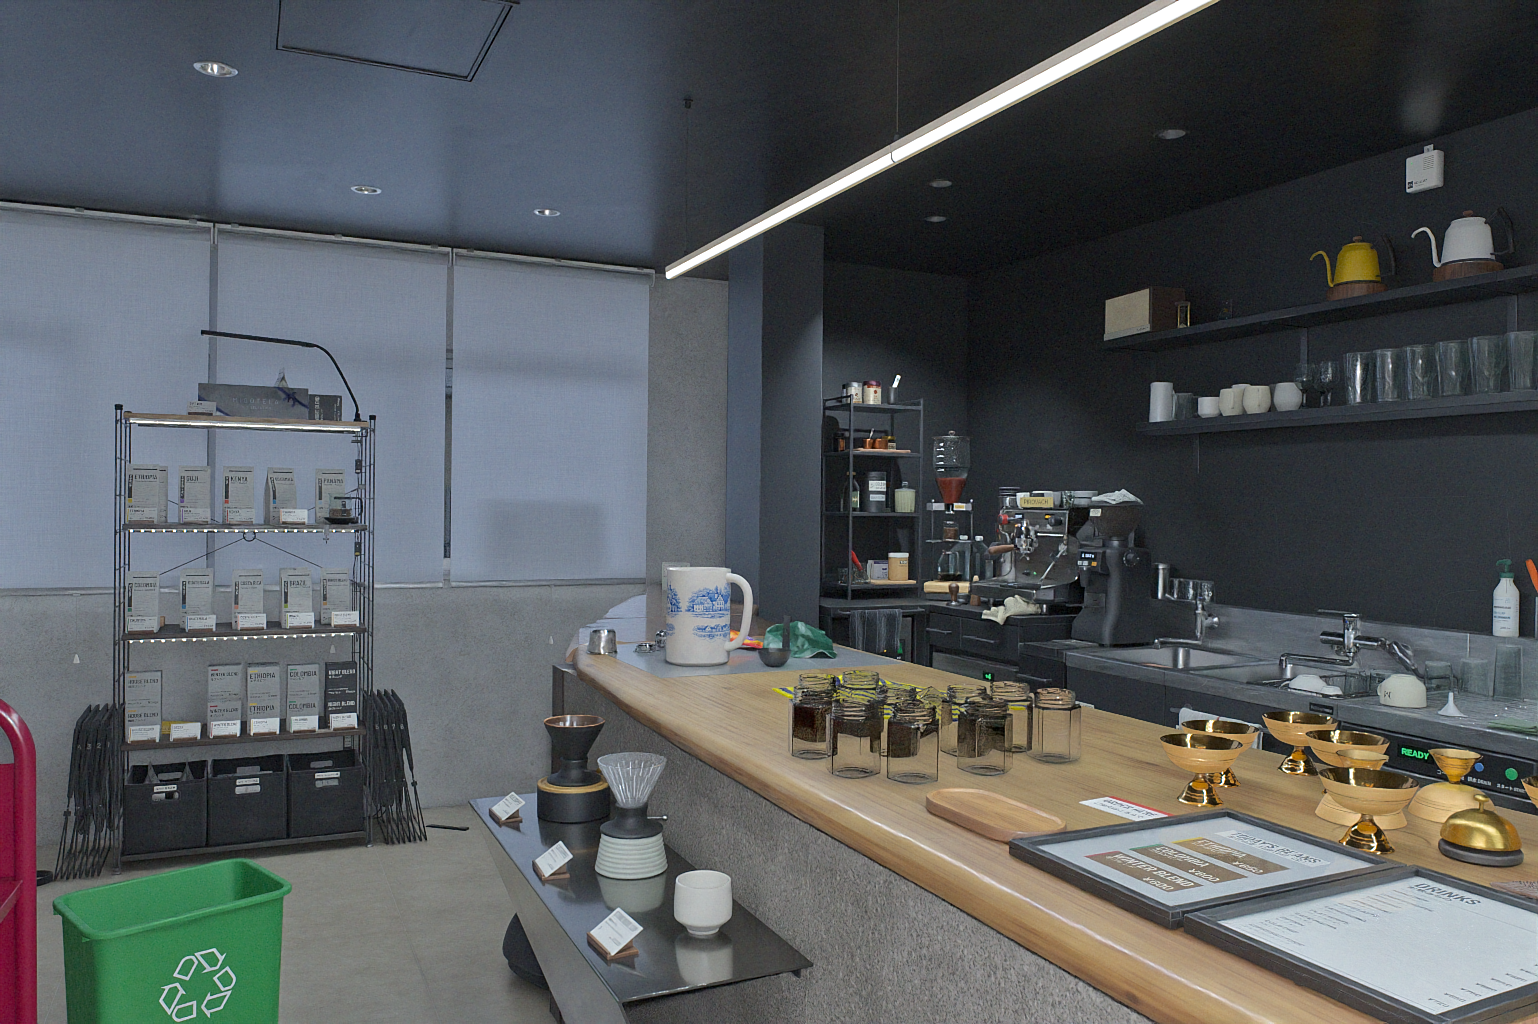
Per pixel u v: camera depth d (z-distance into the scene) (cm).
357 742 459.2
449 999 289.9
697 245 456.7
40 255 402.6
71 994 218.1
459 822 451.4
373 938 329.7
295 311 440.6
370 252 448.9
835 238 441.8
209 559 433.4
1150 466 410.1
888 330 496.3
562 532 488.9
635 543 503.6
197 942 218.0
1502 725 238.9
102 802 395.9
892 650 433.4
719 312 527.8
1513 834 115.2
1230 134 312.1
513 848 203.4
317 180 368.5
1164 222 404.5
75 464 408.3
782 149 331.8
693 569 265.0
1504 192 293.5
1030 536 407.9
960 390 513.6
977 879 111.0
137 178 367.1
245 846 398.9
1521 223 289.4
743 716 193.7
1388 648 309.4
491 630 482.8
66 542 407.3
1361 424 331.8
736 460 431.8
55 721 412.2
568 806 219.9
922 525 505.3
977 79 275.1
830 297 483.3
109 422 413.0
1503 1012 78.6
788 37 251.8
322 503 421.0
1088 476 440.3
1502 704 272.5
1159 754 167.1
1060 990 107.6
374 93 289.0
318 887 372.4
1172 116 298.6
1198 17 237.9
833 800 139.3
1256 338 367.1
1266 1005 82.1
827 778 150.3
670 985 146.1
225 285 429.5
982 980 119.0
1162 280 405.2
